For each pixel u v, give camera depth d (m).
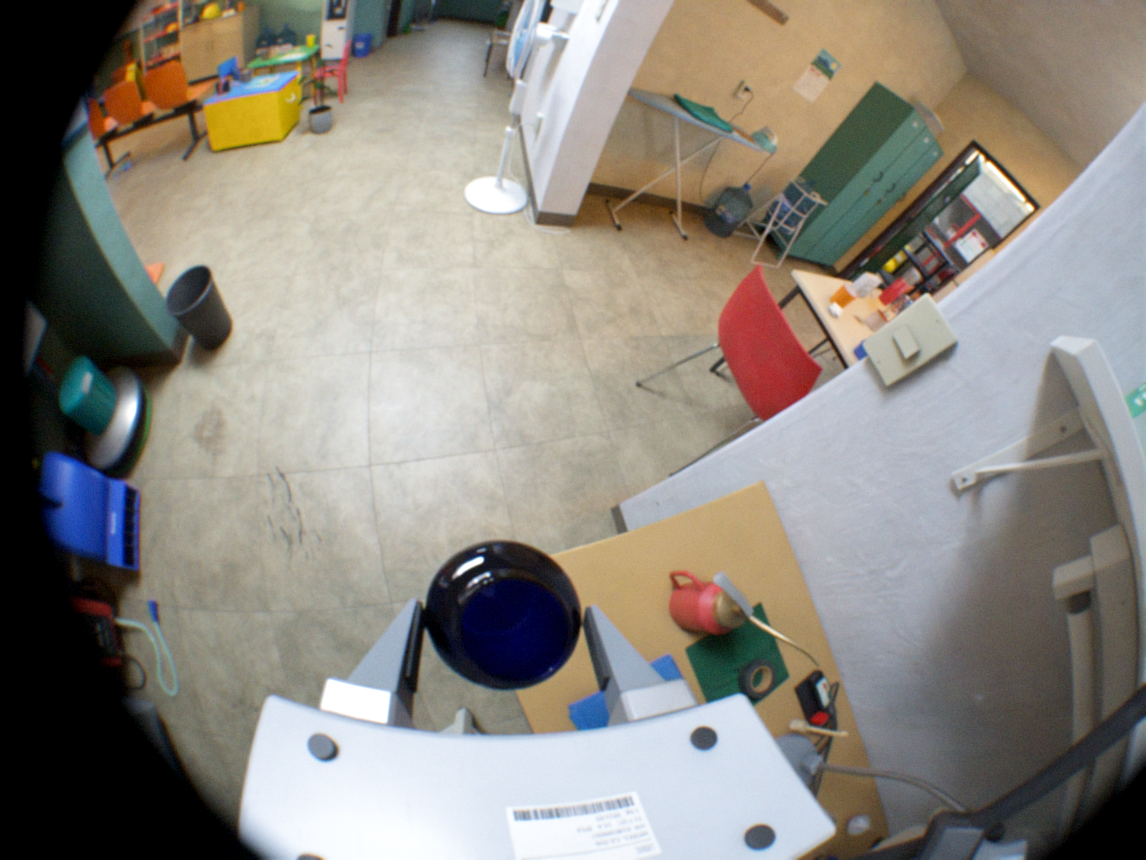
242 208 0.974
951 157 2.209
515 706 0.718
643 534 0.465
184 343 0.604
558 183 1.698
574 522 1.158
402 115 1.928
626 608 0.396
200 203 0.799
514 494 1.117
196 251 0.741
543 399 1.361
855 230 2.969
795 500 0.559
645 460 1.421
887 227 2.918
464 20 4.288
